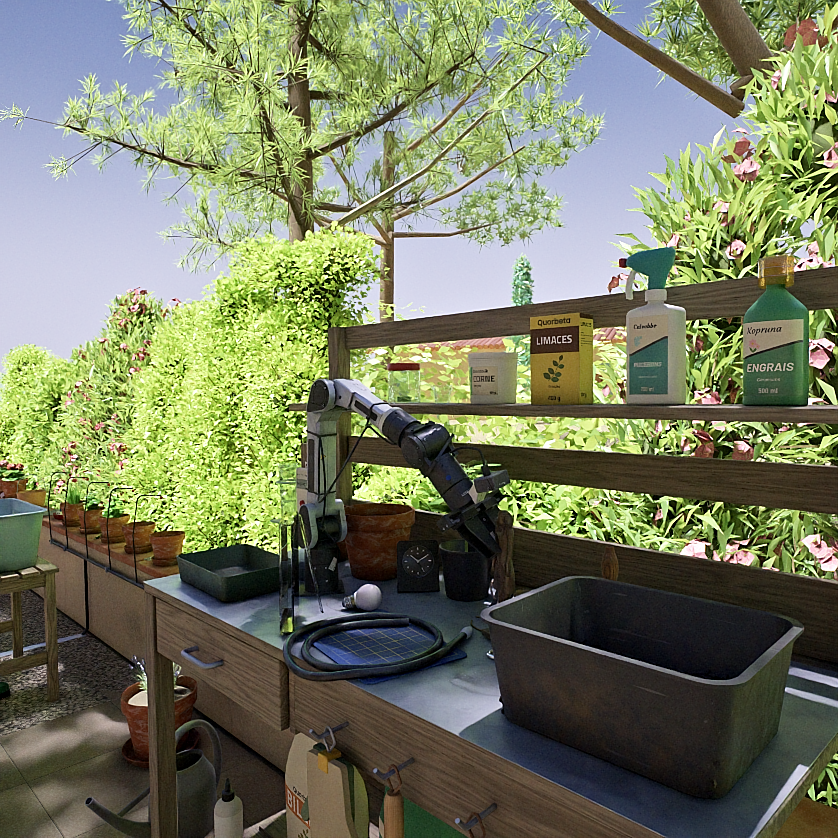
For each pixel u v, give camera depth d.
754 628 0.826
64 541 3.780
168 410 3.936
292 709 1.094
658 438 1.799
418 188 7.423
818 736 0.780
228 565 1.541
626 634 0.939
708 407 0.949
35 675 2.987
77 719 2.578
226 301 3.715
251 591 1.330
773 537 1.670
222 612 1.248
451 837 1.129
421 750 0.875
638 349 1.077
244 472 3.499
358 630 1.137
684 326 1.056
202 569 1.355
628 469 1.208
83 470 4.828
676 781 0.673
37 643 3.373
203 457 3.633
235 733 2.426
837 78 1.553
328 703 1.021
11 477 4.756
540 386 1.217
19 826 1.942
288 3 5.903
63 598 3.832
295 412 3.084
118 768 2.236
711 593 1.109
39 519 2.732
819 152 1.711
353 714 0.977
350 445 1.785
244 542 3.408
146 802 2.048
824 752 0.751
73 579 3.690
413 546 1.360
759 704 0.704
